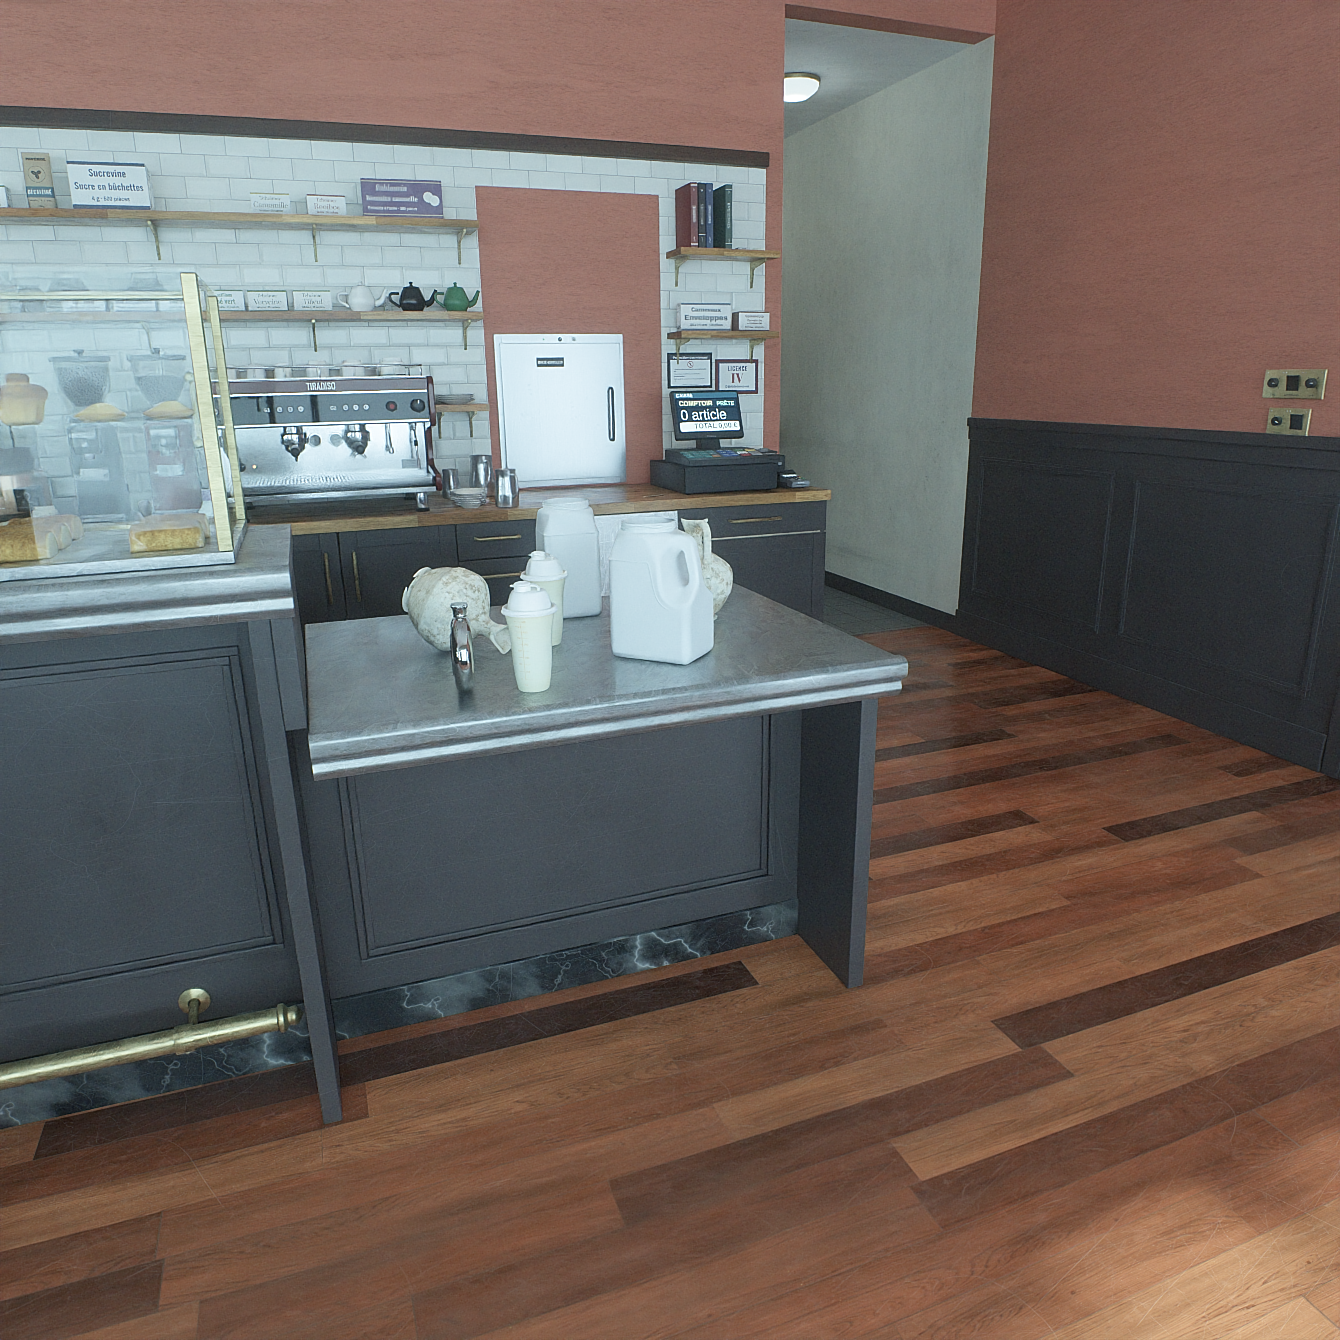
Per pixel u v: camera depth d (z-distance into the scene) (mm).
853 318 5737
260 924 1858
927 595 5368
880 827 2953
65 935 1730
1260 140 3216
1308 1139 1699
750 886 2310
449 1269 1484
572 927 2161
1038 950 2301
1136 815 2999
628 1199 1613
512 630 1702
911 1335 1366
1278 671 3404
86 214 3123
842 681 1855
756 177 4109
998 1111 1793
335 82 3464
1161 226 3638
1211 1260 1468
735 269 4185
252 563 1487
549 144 3740
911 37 4375
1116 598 4081
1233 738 3595
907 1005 2108
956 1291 1432
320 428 3421
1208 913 2441
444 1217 1580
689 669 1862
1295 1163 1647
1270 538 3374
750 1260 1494
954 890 2581
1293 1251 1477
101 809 1696
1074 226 4045
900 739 3670
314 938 1680
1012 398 4536
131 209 3174
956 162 4698
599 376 4076
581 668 1879
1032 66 4147
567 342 4008
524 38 3650
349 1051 1985
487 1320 1399
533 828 2060
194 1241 1532
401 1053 1978
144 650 1654
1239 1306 1390
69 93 3188
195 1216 1580
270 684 1540
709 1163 1686
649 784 2134
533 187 3799
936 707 4019
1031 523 4518
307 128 3430
